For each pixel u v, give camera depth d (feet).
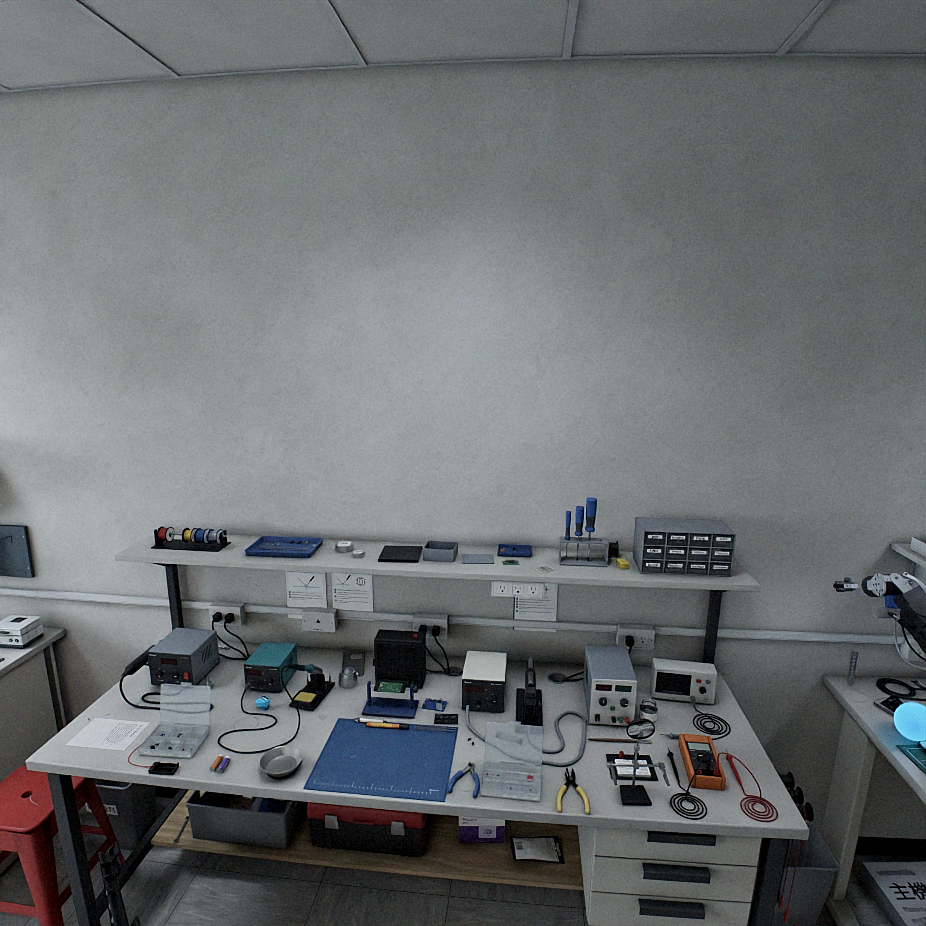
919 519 6.035
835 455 5.994
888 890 6.180
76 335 6.568
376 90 5.729
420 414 6.351
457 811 4.642
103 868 5.049
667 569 5.877
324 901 6.345
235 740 5.368
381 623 6.908
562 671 6.576
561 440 6.253
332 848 6.434
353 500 6.630
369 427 6.438
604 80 5.506
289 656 6.319
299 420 6.503
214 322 6.374
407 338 6.199
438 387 6.271
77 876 5.362
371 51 5.394
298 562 6.032
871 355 5.760
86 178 6.193
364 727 5.578
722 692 6.167
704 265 5.754
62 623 7.381
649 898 4.751
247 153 5.975
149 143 6.052
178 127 5.989
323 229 6.056
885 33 4.835
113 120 6.039
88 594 7.208
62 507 7.036
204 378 6.516
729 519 6.242
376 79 5.708
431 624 6.679
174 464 6.765
